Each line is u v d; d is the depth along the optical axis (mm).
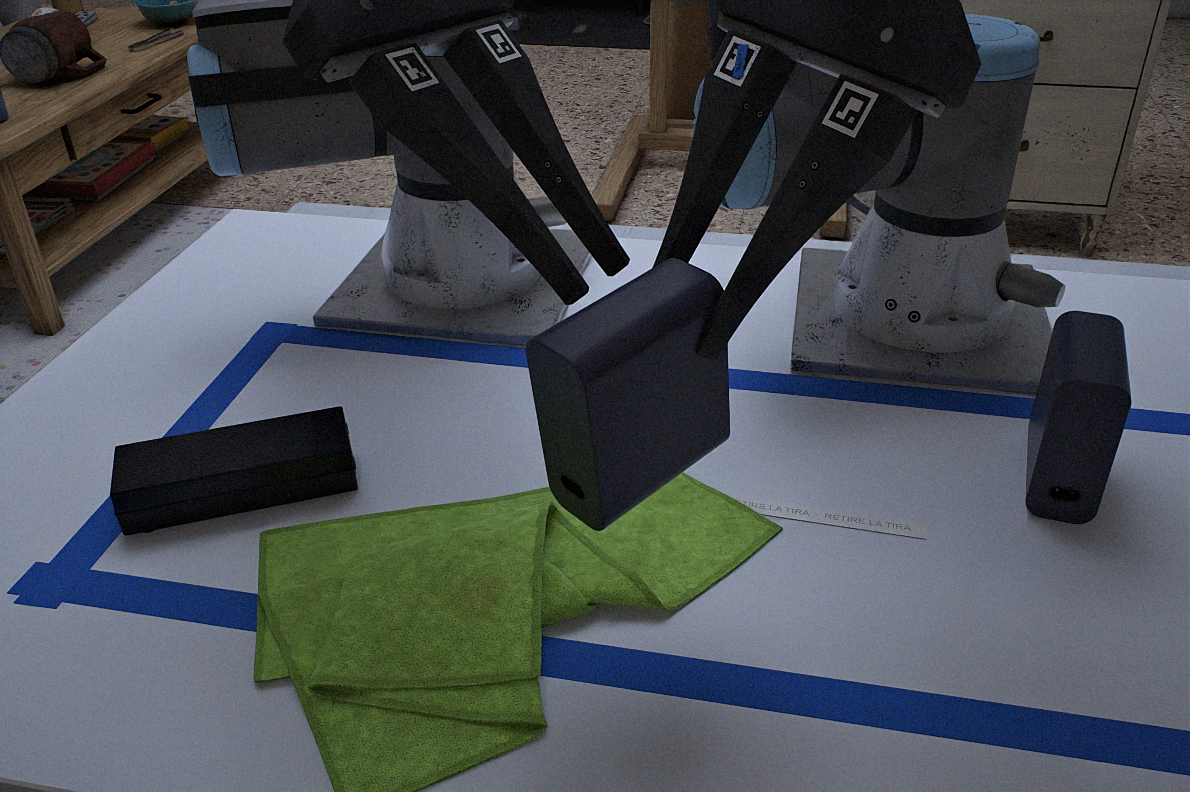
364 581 553
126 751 484
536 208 840
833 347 753
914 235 725
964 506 620
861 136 405
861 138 405
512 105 473
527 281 827
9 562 591
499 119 480
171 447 624
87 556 594
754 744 482
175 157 2712
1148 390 719
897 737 485
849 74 420
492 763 476
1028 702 500
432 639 525
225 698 509
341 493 638
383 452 672
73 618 555
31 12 3324
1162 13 2138
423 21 447
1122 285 844
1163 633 535
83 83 2280
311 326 808
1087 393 560
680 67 3052
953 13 394
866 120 405
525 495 631
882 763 473
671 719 495
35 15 2463
